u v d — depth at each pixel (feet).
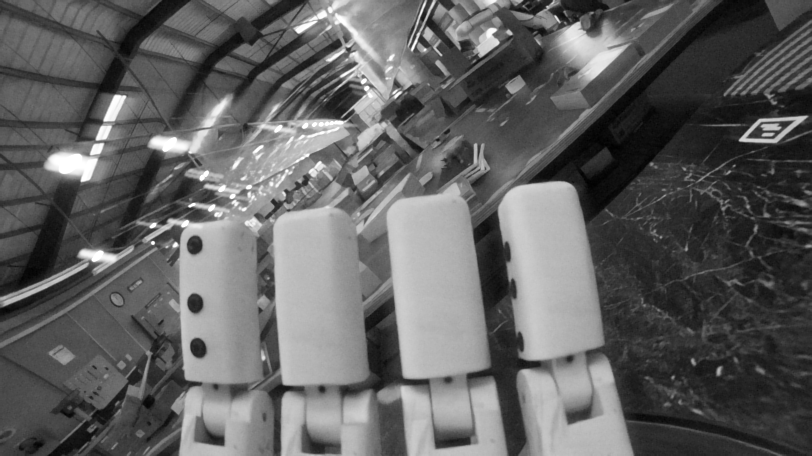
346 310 0.184
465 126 6.109
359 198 11.119
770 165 0.927
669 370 0.767
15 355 11.815
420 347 0.174
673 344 0.816
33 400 11.381
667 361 0.792
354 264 0.199
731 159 1.085
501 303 1.619
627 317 1.030
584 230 0.189
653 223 1.238
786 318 0.628
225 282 0.189
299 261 0.189
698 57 6.681
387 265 3.407
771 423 0.535
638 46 2.687
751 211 0.878
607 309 1.125
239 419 0.168
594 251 1.407
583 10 10.633
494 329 1.508
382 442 1.381
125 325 17.577
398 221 0.194
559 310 0.175
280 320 0.183
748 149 1.044
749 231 0.841
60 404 11.037
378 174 10.953
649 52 2.653
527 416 0.175
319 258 0.189
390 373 4.895
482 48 41.270
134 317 18.293
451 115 8.540
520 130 3.695
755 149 1.018
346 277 0.190
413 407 0.170
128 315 18.301
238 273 0.195
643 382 0.806
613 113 2.816
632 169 4.488
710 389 0.643
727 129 1.204
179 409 4.896
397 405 1.536
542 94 4.174
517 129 3.801
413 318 0.179
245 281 0.200
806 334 0.589
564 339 0.171
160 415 4.859
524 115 4.028
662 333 0.874
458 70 7.089
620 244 1.312
